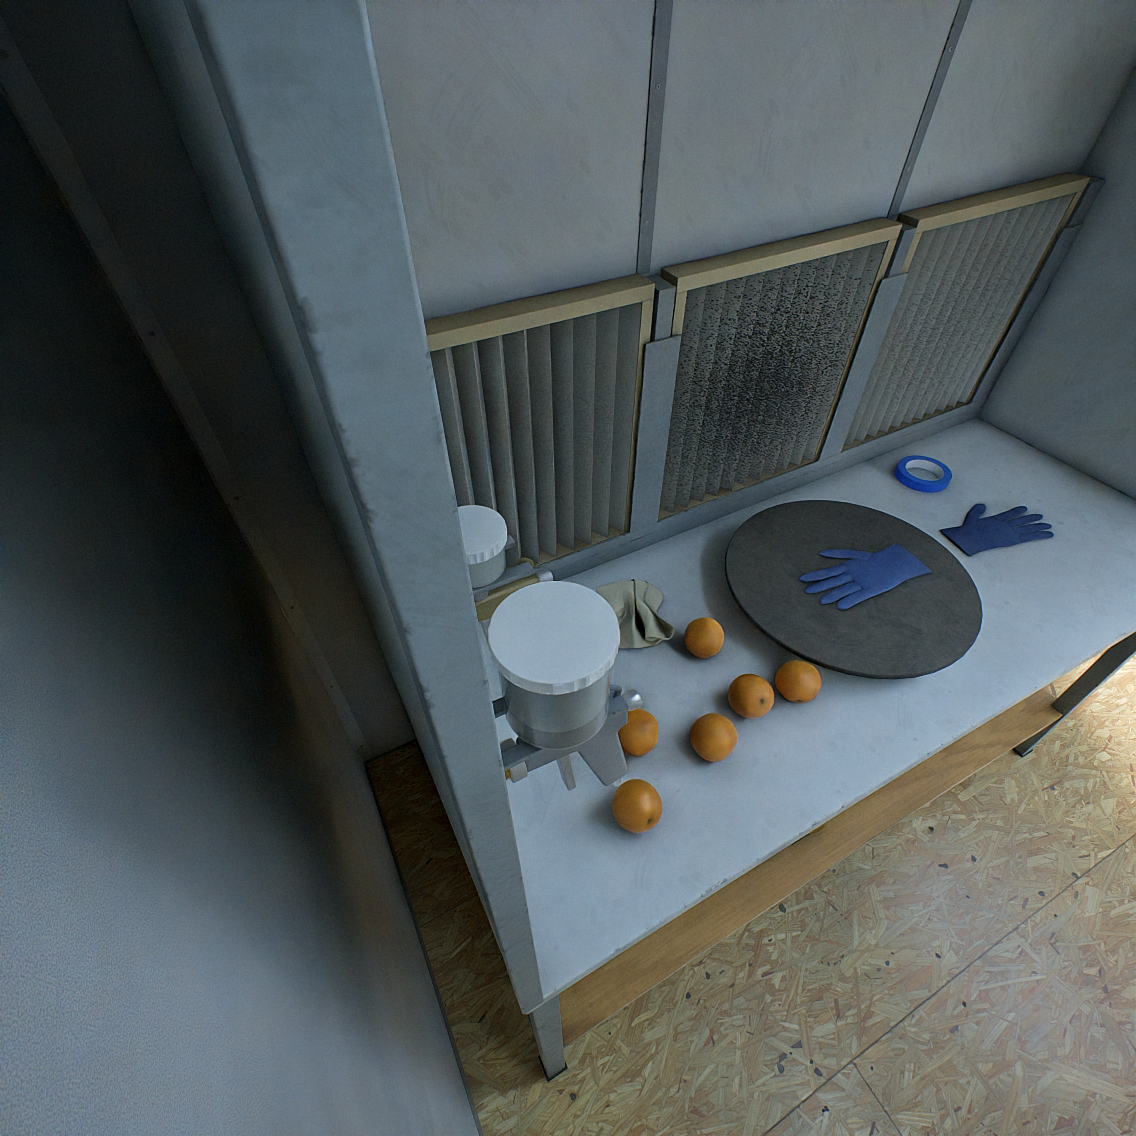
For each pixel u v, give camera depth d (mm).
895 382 1368
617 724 592
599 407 1033
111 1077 234
